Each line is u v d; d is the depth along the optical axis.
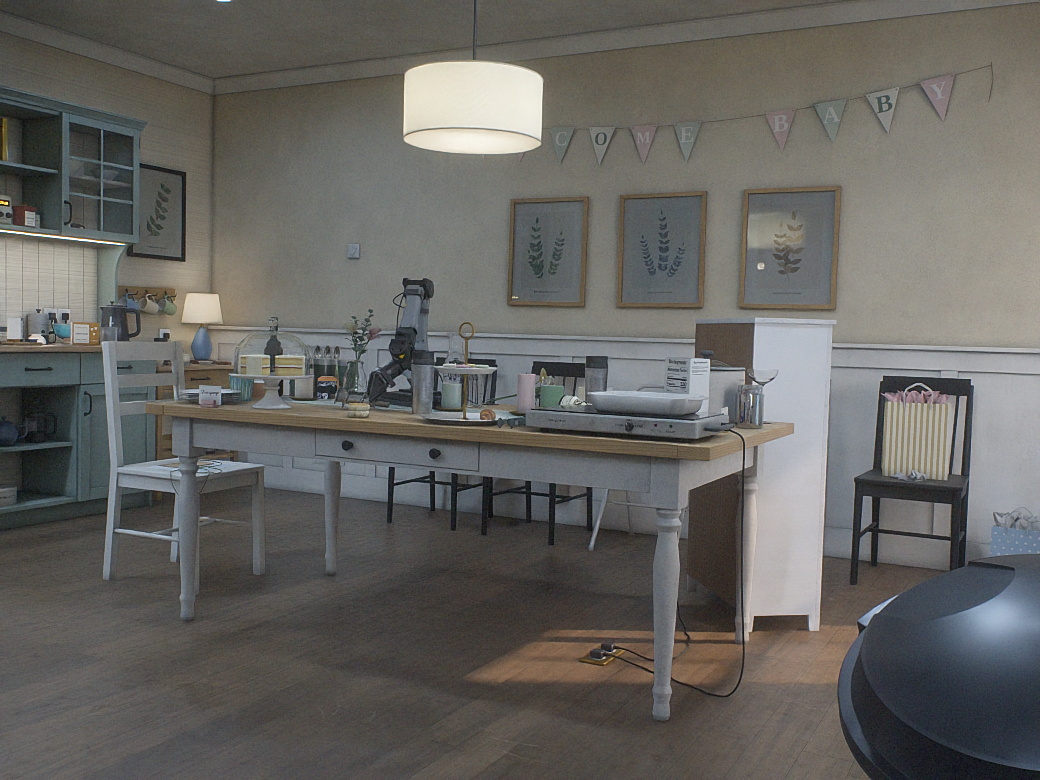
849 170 4.804
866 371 4.797
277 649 3.253
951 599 1.405
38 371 5.051
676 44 5.173
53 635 3.335
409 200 5.956
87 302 5.814
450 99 3.199
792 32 4.903
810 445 3.581
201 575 4.187
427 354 3.318
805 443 3.577
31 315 5.425
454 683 2.983
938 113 4.615
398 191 5.989
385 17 5.165
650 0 4.793
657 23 5.142
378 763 2.419
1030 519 4.361
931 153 4.635
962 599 1.391
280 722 2.653
